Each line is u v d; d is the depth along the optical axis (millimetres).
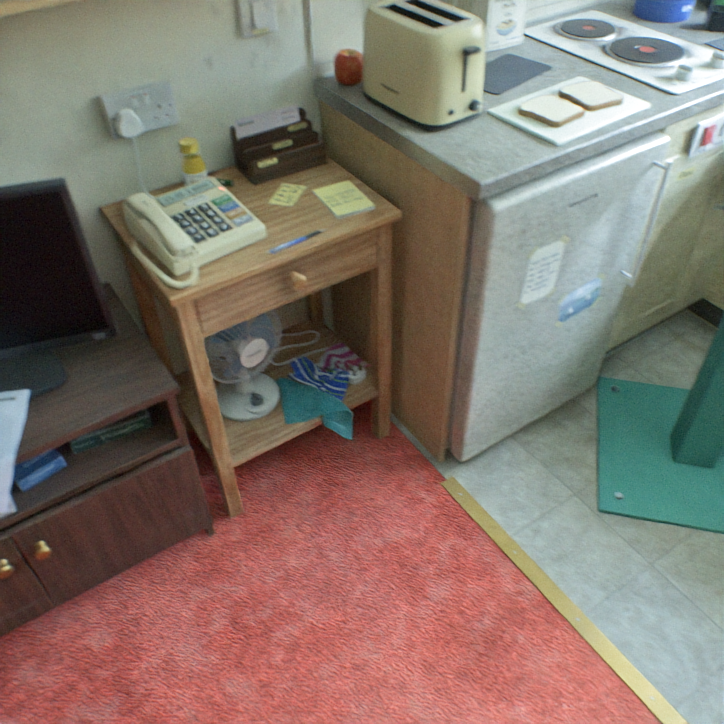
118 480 1455
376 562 1706
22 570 1436
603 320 1857
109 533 1521
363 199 1510
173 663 1534
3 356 1344
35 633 1588
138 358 1443
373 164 1589
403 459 1936
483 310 1509
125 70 1409
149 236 1341
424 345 1728
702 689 1476
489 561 1704
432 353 1710
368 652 1545
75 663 1537
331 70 1667
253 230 1389
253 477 1899
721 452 1921
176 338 1879
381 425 1950
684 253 1987
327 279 1503
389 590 1652
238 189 1563
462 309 1573
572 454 1939
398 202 1564
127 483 1464
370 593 1647
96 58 1366
